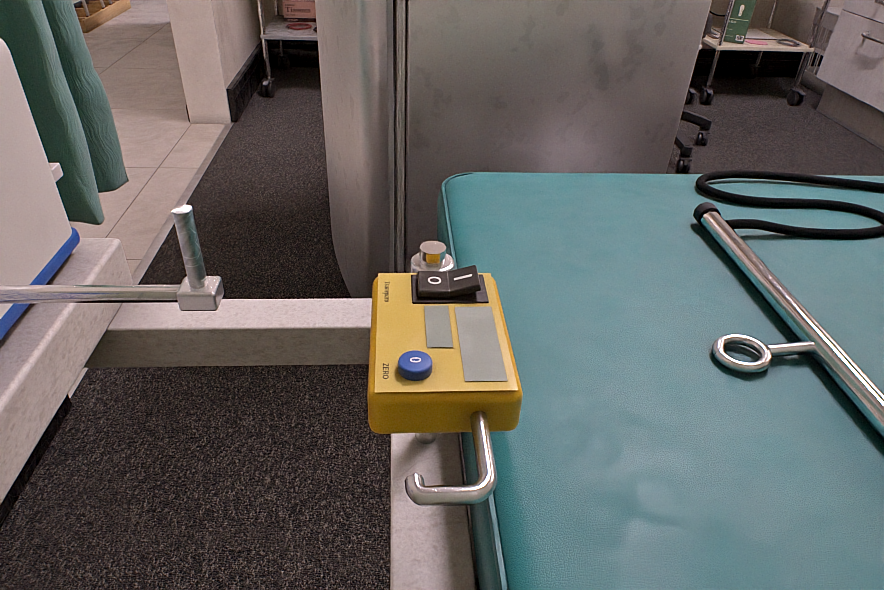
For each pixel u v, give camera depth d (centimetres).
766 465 31.4
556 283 44.8
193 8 224.8
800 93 291.3
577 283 44.9
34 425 37.6
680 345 39.2
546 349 38.7
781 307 40.8
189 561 96.2
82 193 109.0
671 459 31.6
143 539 98.9
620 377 36.6
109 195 195.5
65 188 108.5
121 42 347.7
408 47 103.1
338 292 156.7
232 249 171.8
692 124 270.2
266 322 48.9
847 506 29.5
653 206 55.4
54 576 93.4
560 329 40.4
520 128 116.4
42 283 41.9
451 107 110.6
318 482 109.1
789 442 32.7
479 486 21.6
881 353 39.0
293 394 126.6
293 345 49.5
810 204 55.4
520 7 103.7
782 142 256.0
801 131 267.9
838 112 278.5
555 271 46.1
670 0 109.6
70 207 111.4
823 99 288.1
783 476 30.8
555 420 33.8
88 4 407.4
